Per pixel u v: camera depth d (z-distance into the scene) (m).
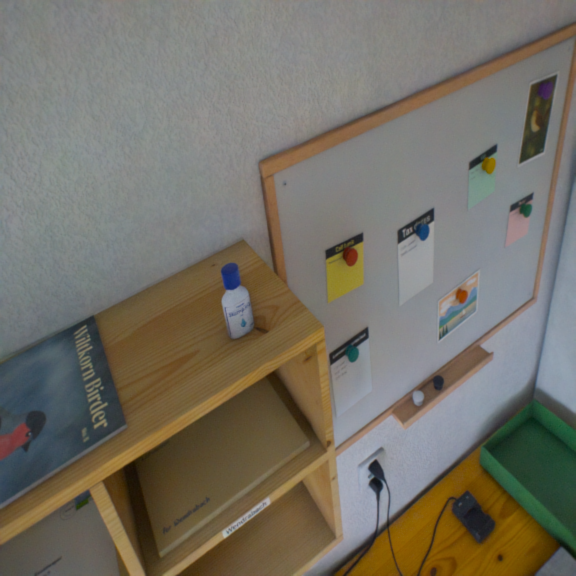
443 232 0.947
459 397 1.251
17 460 0.439
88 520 0.584
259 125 0.658
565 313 1.273
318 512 0.726
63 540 0.569
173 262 0.660
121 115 0.556
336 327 0.872
